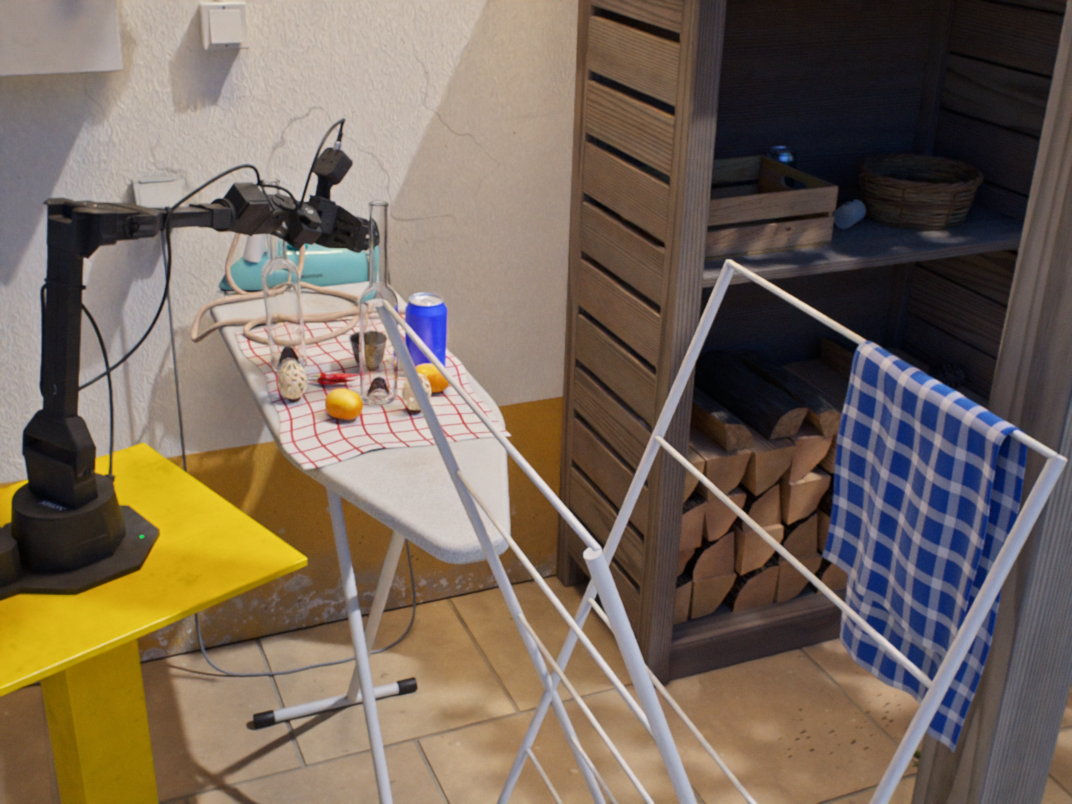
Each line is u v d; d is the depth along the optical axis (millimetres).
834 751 2516
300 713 2554
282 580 2778
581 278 2681
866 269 3055
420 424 1842
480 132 2539
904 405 1203
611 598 912
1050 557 1254
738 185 2814
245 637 2799
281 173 2414
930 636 1209
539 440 2897
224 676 2682
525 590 3009
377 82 2416
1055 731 1379
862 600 1337
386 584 2159
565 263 2737
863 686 2707
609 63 2417
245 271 2352
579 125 2577
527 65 2521
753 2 2646
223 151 2354
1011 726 1343
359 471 1708
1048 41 2562
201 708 2585
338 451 1757
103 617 1483
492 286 2690
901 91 2885
